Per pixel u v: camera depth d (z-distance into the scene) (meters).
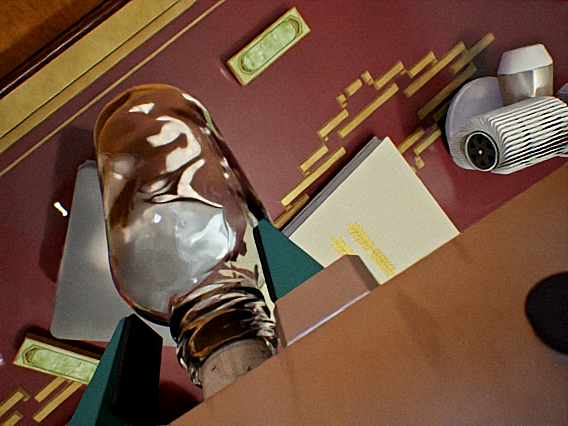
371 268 0.433
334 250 0.416
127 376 0.081
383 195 0.422
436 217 0.446
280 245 0.078
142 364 0.088
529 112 0.343
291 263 0.071
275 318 0.061
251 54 0.371
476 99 0.435
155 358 0.093
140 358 0.088
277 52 0.377
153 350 0.094
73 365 0.372
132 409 0.077
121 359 0.084
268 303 0.405
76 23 0.537
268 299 0.404
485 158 0.355
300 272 0.068
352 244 0.421
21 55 0.492
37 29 0.481
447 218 0.451
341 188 0.407
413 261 0.447
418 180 0.431
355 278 0.056
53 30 0.496
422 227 0.443
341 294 0.055
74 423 0.075
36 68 0.541
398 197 0.428
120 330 0.093
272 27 0.372
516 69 0.387
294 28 0.378
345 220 0.414
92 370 0.377
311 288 0.059
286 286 0.067
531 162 0.350
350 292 0.054
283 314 0.059
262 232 0.087
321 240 0.410
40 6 0.470
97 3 0.510
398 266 0.443
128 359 0.085
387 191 0.423
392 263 0.440
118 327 0.095
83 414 0.075
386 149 0.414
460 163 0.387
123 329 0.093
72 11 0.494
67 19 0.498
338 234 0.415
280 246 0.078
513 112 0.346
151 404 0.082
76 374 0.374
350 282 0.056
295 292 0.061
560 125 0.342
